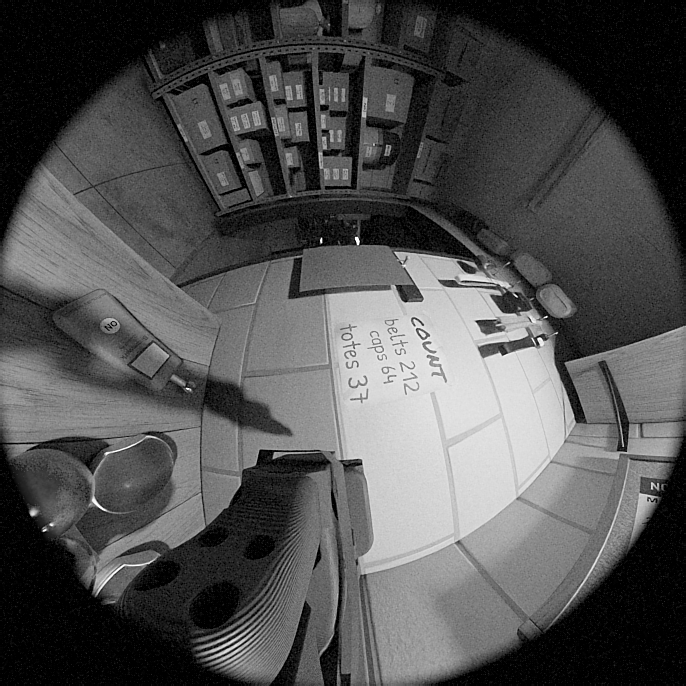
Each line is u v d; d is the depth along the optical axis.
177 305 0.140
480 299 0.381
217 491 0.146
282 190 0.987
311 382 0.254
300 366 0.268
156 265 0.407
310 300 0.344
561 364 0.262
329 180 0.803
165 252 0.444
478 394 0.239
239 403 0.230
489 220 0.713
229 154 0.471
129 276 0.068
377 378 0.257
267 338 0.294
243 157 0.485
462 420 0.217
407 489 0.167
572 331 0.339
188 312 0.161
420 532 0.125
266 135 0.467
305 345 0.288
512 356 0.280
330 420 0.225
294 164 0.657
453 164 0.726
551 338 0.320
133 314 0.078
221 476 0.161
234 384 0.245
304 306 0.335
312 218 4.725
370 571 0.091
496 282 0.356
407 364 0.266
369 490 0.170
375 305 0.340
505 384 0.244
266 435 0.206
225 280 0.397
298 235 4.570
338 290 0.361
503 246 0.473
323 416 0.227
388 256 0.363
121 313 0.058
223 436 0.196
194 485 0.102
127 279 0.066
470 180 0.681
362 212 0.987
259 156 0.570
